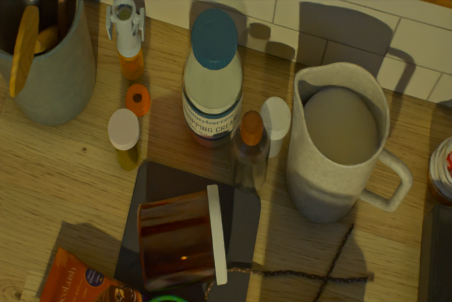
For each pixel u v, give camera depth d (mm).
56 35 845
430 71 893
